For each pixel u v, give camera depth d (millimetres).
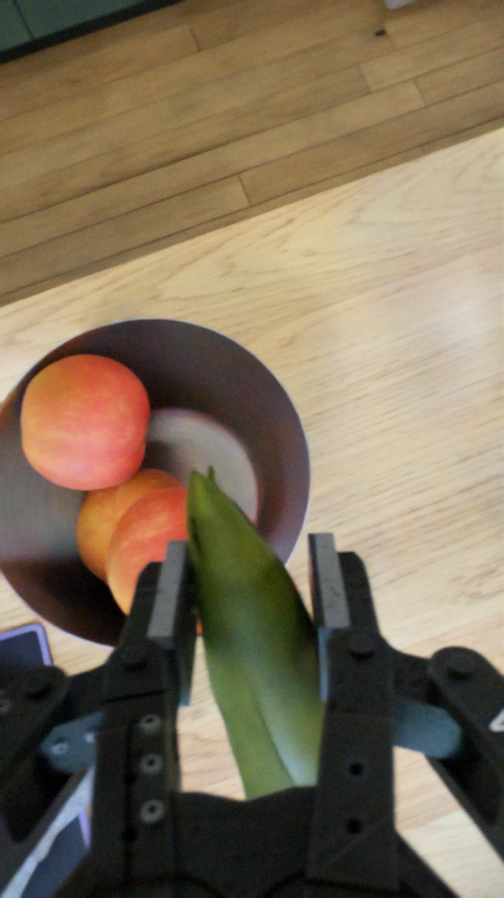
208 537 153
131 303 517
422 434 485
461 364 495
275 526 452
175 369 461
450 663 122
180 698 144
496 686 118
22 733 116
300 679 156
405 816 433
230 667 157
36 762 126
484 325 500
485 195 522
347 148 1378
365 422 489
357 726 107
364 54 1423
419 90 1401
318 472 483
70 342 403
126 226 1364
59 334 515
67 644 466
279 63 1428
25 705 121
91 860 90
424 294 508
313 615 161
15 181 1398
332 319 507
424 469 480
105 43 1459
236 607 153
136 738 107
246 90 1418
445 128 1377
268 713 156
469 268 510
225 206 1363
